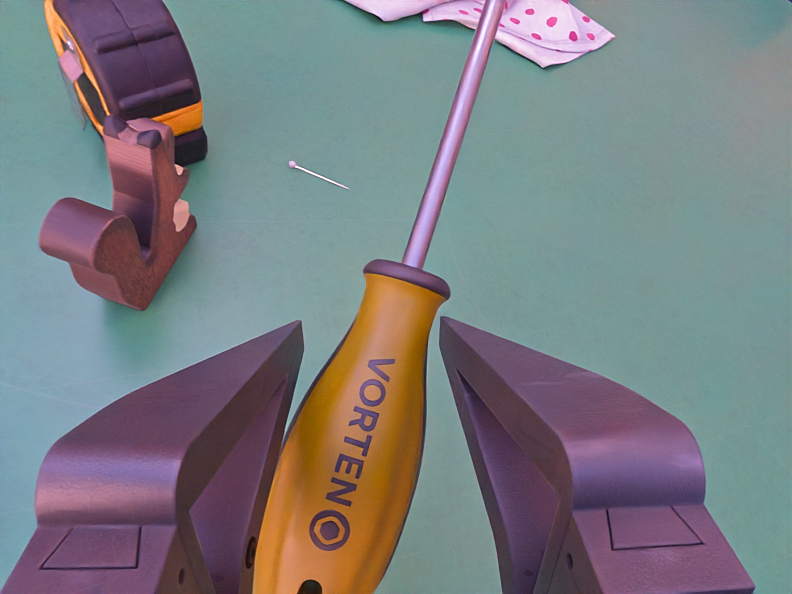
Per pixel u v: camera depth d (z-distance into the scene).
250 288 0.238
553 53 0.388
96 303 0.219
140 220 0.203
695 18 0.479
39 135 0.255
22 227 0.229
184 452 0.071
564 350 0.258
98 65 0.202
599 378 0.093
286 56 0.324
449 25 0.380
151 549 0.066
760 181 0.369
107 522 0.068
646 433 0.073
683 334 0.280
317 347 0.231
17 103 0.262
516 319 0.261
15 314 0.209
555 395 0.087
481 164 0.313
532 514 0.102
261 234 0.254
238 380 0.097
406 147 0.306
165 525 0.069
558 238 0.296
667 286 0.296
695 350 0.277
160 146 0.184
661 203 0.331
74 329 0.211
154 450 0.071
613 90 0.385
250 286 0.239
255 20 0.335
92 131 0.263
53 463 0.069
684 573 0.063
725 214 0.340
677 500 0.071
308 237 0.259
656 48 0.432
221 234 0.249
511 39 0.374
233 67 0.309
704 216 0.334
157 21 0.212
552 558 0.078
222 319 0.228
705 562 0.064
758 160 0.382
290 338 0.130
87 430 0.075
